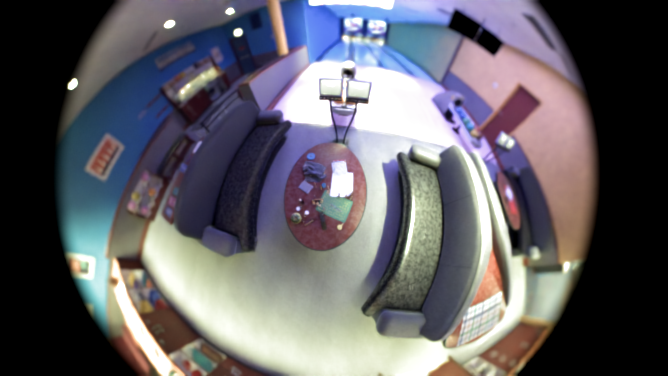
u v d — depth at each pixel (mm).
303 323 940
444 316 417
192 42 1853
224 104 3465
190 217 835
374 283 1169
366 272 1246
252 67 4837
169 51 1286
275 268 1290
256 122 1874
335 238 1007
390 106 2794
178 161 2156
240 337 726
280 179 1891
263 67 2335
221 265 1242
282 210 1660
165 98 1916
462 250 660
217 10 1177
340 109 2020
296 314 1001
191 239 1373
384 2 1169
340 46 7990
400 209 1598
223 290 1063
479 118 2459
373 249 1377
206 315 794
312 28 3651
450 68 3300
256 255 1359
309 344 780
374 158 2020
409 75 4342
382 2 1181
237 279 1174
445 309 457
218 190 1285
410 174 1366
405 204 1279
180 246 1280
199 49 2278
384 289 833
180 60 1827
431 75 4853
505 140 991
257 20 2706
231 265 1261
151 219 1361
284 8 2409
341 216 1094
